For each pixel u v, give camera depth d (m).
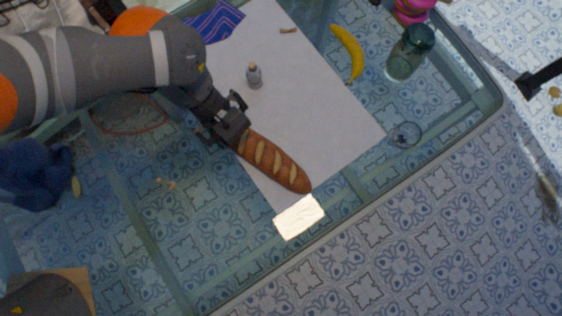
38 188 0.823
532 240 1.529
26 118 0.394
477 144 1.641
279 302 1.494
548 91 1.706
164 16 0.544
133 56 0.477
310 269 1.524
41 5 0.937
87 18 0.917
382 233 1.554
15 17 0.927
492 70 1.731
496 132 1.654
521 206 1.569
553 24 1.800
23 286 0.689
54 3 0.941
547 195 1.577
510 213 1.563
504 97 0.868
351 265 1.525
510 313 1.454
